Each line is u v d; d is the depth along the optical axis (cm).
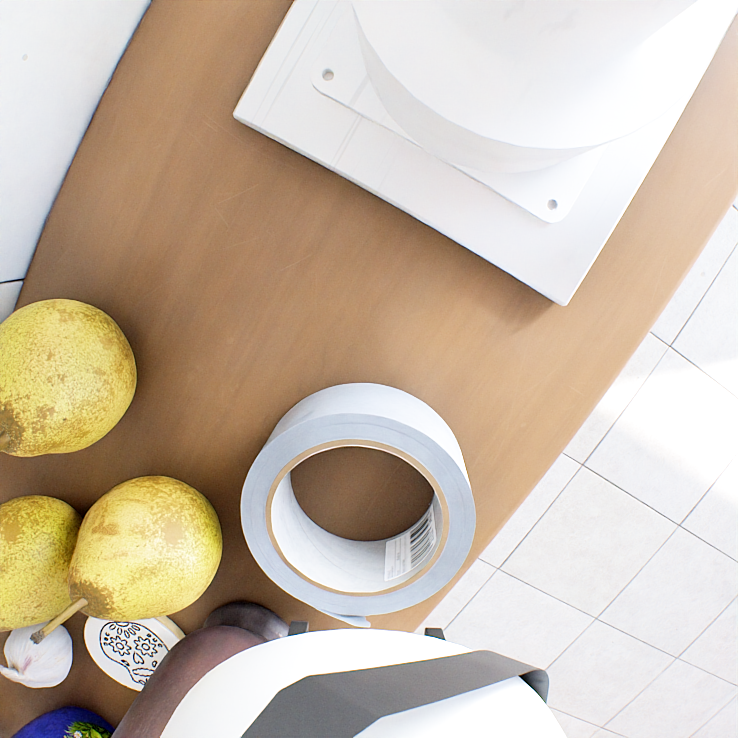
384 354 26.1
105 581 21.2
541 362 25.7
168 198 24.8
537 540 117.1
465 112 14.8
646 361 105.3
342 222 24.6
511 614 122.9
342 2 20.7
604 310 24.9
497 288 25.0
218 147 24.1
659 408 107.6
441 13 13.5
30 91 19.4
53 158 23.6
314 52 21.3
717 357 103.9
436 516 25.7
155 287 26.0
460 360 25.9
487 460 27.2
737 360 103.8
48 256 25.9
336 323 25.9
